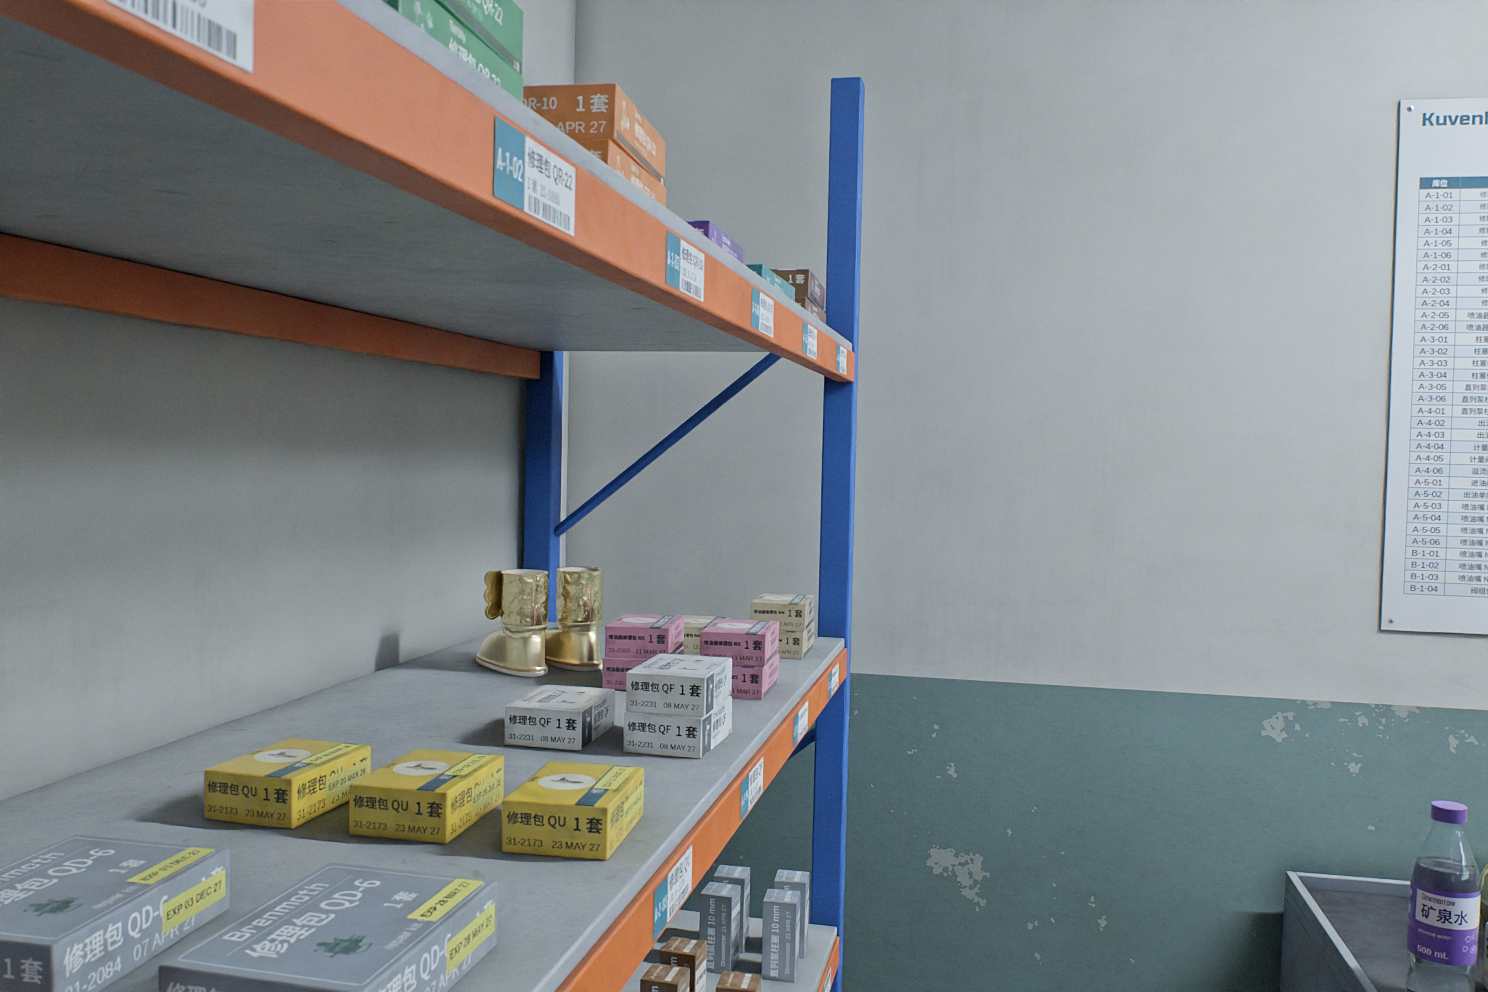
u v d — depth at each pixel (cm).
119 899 52.9
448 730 99.2
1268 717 160.4
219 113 46.2
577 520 162.4
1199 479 161.4
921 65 167.7
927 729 170.4
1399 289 155.0
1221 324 160.2
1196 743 162.5
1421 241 154.2
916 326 169.0
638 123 71.1
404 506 132.0
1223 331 160.2
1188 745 162.8
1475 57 152.4
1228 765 161.7
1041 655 166.7
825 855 154.8
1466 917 119.1
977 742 168.9
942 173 167.6
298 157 53.2
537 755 91.9
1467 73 152.7
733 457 175.3
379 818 71.7
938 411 168.7
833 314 152.5
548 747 94.1
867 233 170.1
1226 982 162.6
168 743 92.6
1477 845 155.2
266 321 101.0
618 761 90.7
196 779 83.0
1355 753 158.2
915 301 168.9
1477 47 152.3
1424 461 155.0
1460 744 155.3
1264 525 159.8
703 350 154.0
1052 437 165.5
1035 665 166.9
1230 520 160.7
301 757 77.7
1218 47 159.2
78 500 85.0
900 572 170.6
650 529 178.4
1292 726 159.8
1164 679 163.2
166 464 94.0
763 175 173.1
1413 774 156.7
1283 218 158.1
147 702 92.6
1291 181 157.7
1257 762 160.9
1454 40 152.9
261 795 73.3
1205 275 160.5
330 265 86.0
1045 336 165.2
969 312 167.4
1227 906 162.3
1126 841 164.9
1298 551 159.0
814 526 173.1
